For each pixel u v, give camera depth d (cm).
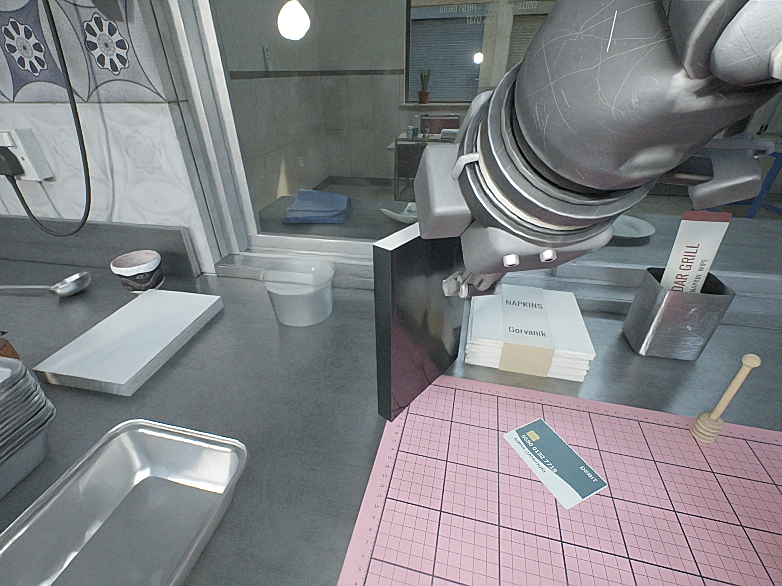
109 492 33.2
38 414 34.2
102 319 58.9
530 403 42.4
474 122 14.2
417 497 33.3
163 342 50.3
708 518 31.4
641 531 30.6
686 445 37.5
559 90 9.2
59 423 41.4
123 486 34.3
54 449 38.5
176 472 35.4
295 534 31.1
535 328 47.7
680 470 35.1
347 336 54.2
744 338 52.5
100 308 61.6
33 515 28.2
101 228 68.8
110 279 70.4
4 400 31.5
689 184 16.2
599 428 39.4
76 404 43.7
